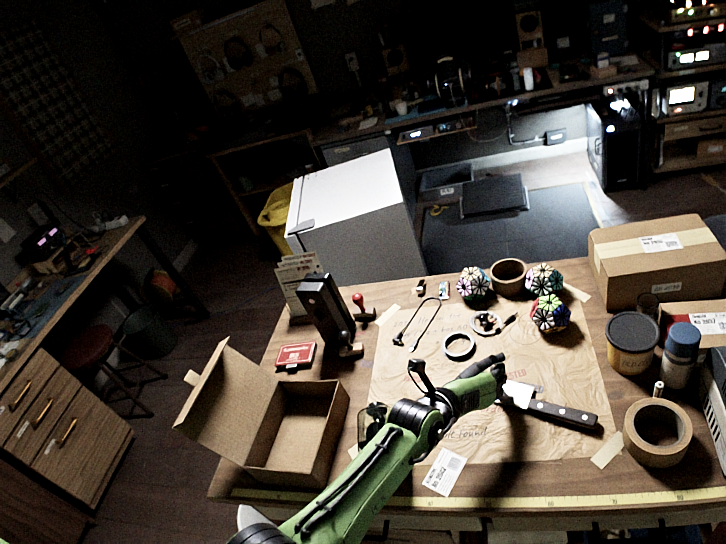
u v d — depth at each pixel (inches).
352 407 36.21
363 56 111.44
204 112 128.07
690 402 27.96
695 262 31.76
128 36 114.85
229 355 34.96
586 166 112.74
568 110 112.83
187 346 104.08
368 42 108.94
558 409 30.05
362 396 36.77
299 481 31.12
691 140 98.09
